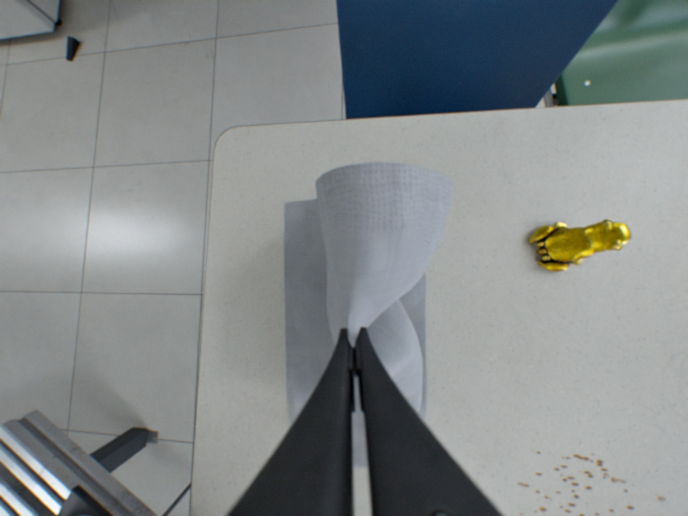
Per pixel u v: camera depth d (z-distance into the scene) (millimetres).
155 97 1176
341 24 355
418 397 166
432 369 228
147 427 1037
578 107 233
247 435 245
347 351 76
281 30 1124
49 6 1216
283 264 255
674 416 202
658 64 502
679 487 198
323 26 1097
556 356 217
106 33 1247
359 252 78
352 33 366
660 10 469
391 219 79
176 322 1062
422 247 94
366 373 63
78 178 1191
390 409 50
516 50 375
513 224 231
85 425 1073
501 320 225
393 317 140
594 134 229
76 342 1116
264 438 242
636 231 217
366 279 79
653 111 224
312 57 1091
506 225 231
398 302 160
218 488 244
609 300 215
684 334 206
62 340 1124
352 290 79
